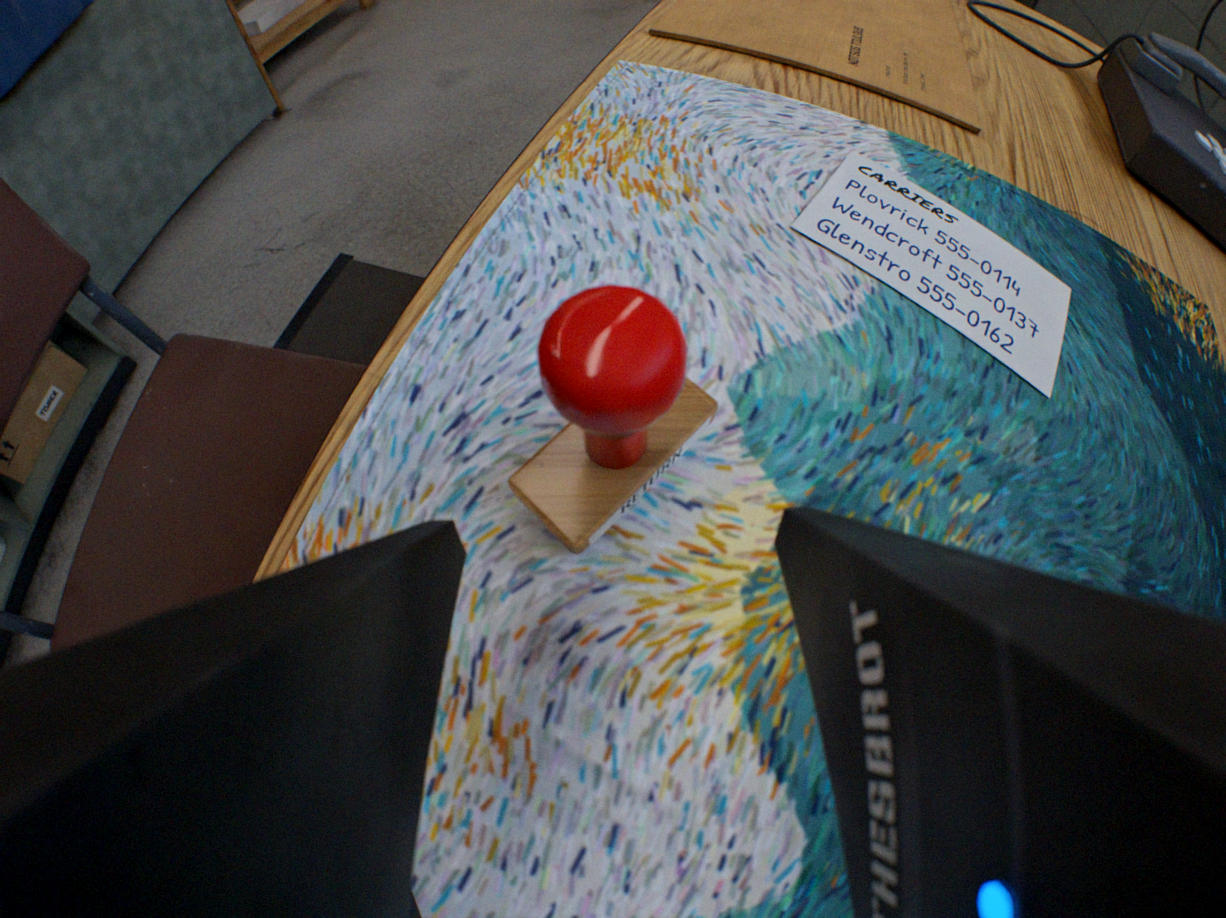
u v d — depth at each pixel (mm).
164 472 441
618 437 124
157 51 943
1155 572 140
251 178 1358
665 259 194
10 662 786
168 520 422
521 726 135
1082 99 276
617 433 106
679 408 152
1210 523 145
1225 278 206
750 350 178
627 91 240
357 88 1521
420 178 1283
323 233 1223
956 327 180
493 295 189
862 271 191
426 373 178
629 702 137
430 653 82
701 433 158
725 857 119
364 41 1691
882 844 50
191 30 1006
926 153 224
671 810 125
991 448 162
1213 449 158
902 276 189
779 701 136
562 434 149
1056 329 180
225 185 1361
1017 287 189
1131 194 229
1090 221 214
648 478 146
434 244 1181
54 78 691
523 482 144
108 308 415
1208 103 390
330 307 1119
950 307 184
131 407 1050
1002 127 244
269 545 161
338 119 1444
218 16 1060
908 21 290
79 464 989
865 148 223
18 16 461
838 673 70
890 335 180
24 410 830
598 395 97
